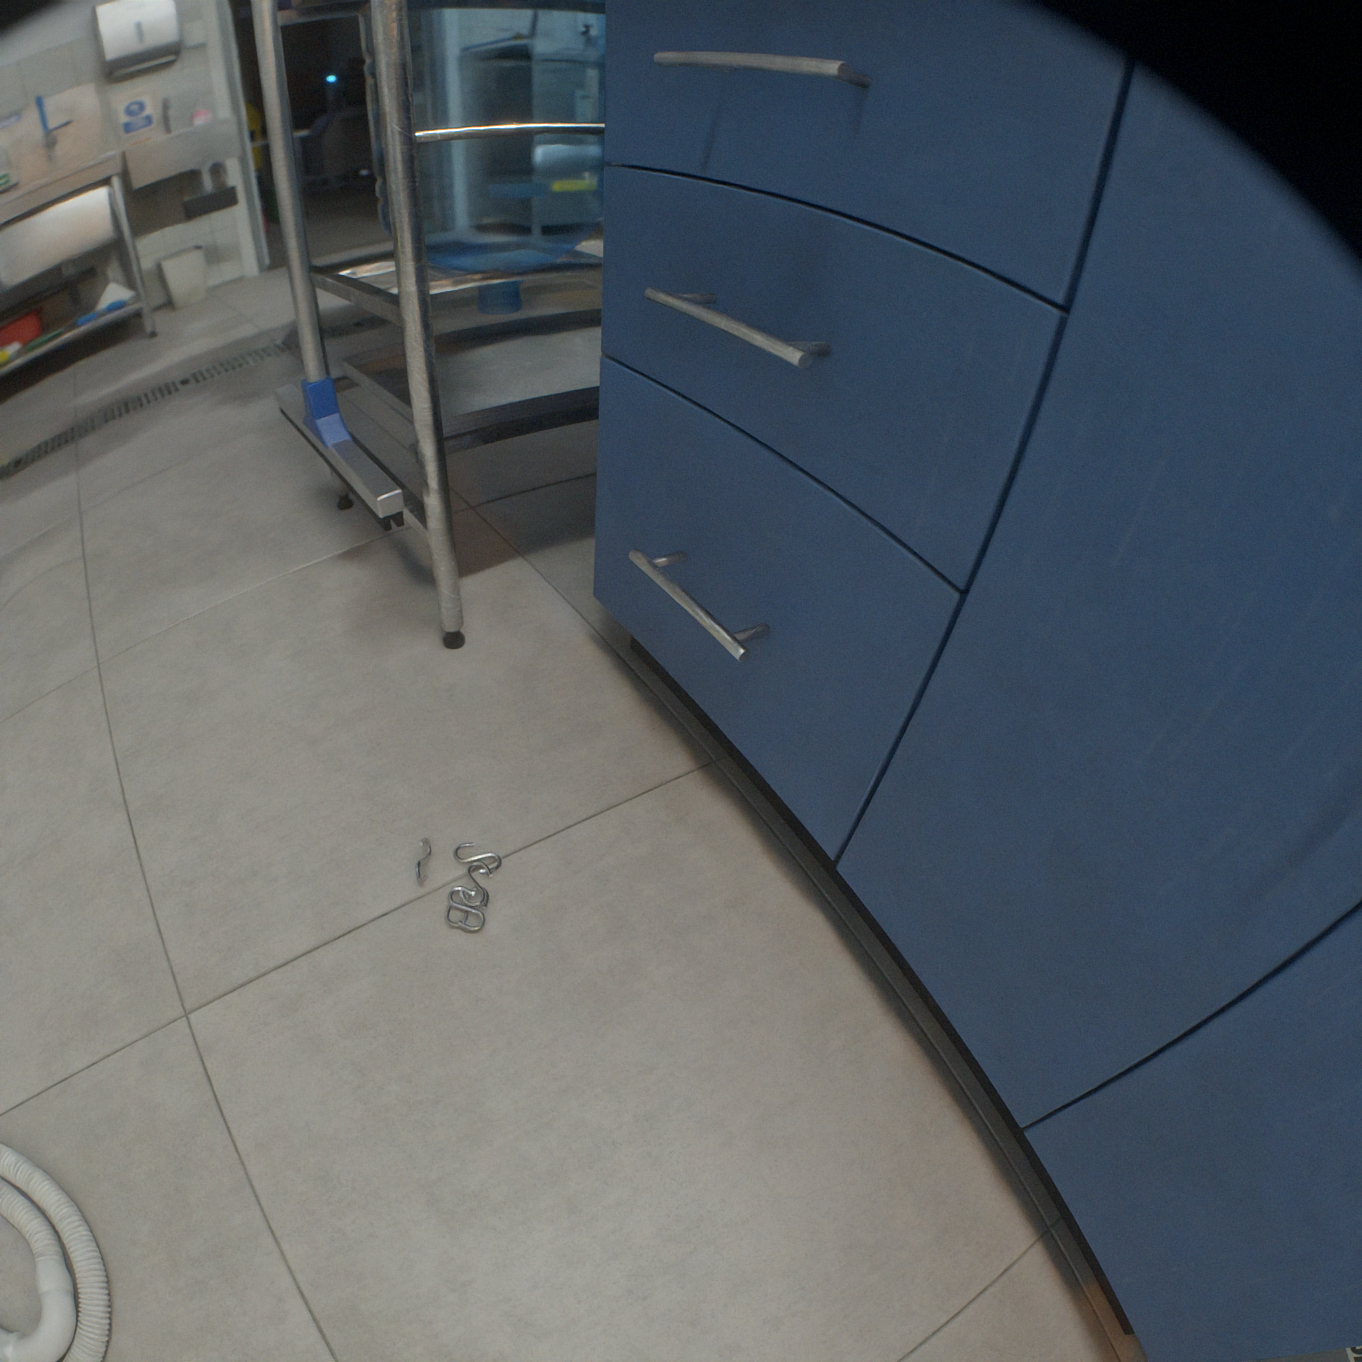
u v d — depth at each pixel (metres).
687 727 0.854
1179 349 0.160
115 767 0.850
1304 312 0.092
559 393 0.720
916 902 0.562
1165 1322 0.406
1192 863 0.304
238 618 0.965
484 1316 0.583
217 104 1.305
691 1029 0.694
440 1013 0.704
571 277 1.807
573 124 0.397
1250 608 0.206
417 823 0.797
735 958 0.725
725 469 0.502
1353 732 0.177
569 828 0.793
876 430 0.358
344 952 0.733
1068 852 0.394
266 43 0.276
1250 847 0.262
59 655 0.963
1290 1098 0.269
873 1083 0.666
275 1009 0.707
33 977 0.723
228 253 2.014
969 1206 0.609
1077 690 0.334
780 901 0.752
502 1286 0.595
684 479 0.552
